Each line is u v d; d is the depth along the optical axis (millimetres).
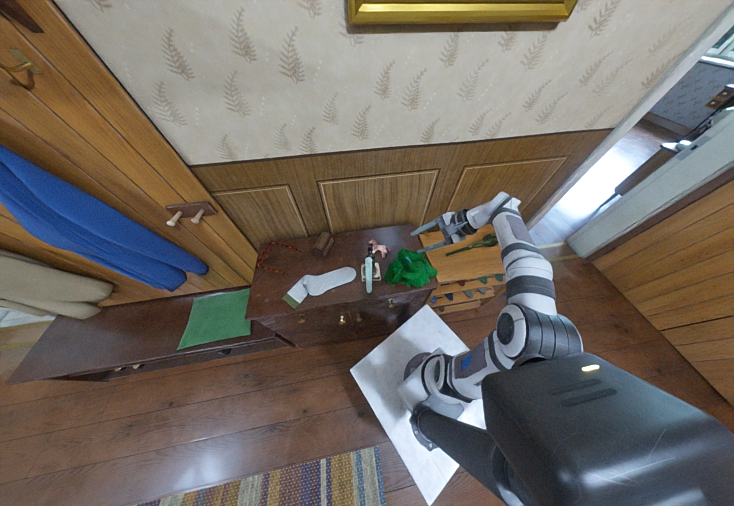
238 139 624
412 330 808
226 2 416
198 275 1124
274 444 1178
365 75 551
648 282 1563
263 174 729
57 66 436
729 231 1201
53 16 386
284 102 569
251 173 718
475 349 352
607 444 98
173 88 506
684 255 1376
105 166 607
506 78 616
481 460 216
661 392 119
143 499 1053
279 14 441
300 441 1185
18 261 766
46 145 543
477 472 225
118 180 646
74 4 388
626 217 1606
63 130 523
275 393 1323
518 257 298
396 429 630
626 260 1671
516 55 573
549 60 597
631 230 1617
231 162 676
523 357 161
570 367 145
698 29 599
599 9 525
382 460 1138
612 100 731
